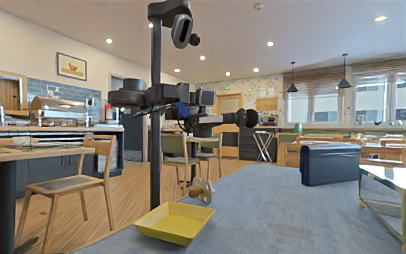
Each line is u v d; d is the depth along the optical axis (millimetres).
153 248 228
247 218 308
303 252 224
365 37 3439
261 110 5874
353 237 260
